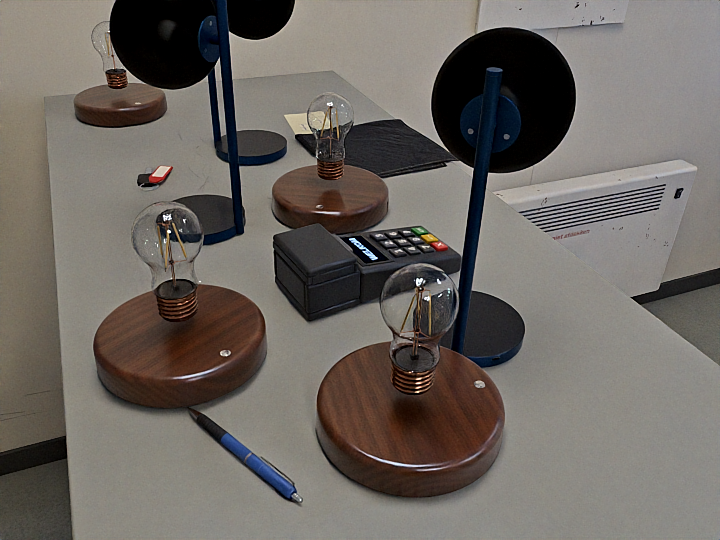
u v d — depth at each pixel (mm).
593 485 517
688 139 2061
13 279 1439
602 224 1933
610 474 527
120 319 624
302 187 878
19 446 1664
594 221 1911
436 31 1535
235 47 1374
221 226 817
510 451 544
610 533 481
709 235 2361
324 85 1365
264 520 482
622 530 483
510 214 901
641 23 1759
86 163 1004
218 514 485
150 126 1141
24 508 1594
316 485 510
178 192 929
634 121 1931
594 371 632
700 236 2343
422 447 502
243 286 736
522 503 501
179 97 1275
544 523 487
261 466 512
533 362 640
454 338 608
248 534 472
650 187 1932
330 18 1421
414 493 495
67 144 1064
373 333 672
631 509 499
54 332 1542
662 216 2023
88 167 992
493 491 510
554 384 614
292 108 1240
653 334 683
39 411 1635
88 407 573
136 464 522
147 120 1150
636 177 1900
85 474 513
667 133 2011
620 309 719
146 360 574
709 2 1814
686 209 2234
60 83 1278
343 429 516
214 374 565
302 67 1452
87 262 769
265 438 549
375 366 579
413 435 512
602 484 518
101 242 808
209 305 648
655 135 1995
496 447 520
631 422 576
